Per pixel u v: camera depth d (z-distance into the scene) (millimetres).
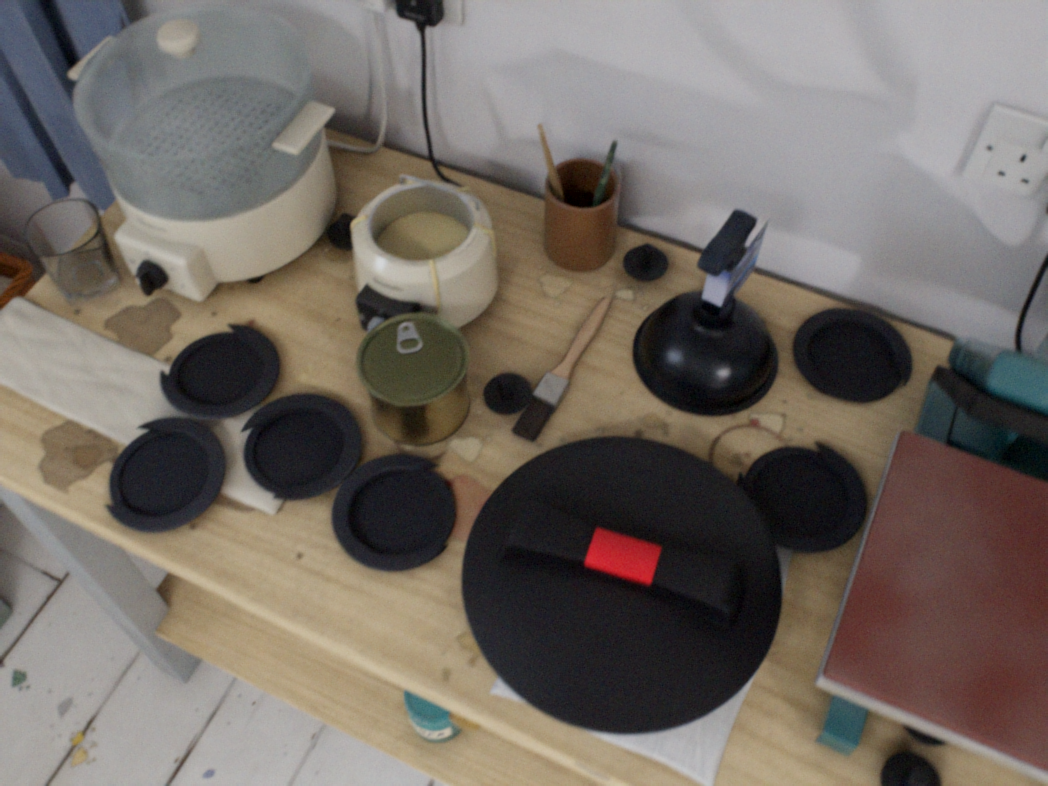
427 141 1191
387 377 964
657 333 1032
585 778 1383
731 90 991
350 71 1216
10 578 1773
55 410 1037
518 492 931
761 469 987
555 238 1105
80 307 1116
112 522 966
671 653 834
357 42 1172
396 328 996
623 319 1097
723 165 1070
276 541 954
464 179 1220
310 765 1589
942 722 726
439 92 1176
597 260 1124
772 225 1104
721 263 885
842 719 812
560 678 830
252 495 979
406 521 961
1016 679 741
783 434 1013
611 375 1056
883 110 931
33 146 1561
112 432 1021
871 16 865
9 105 1500
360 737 1418
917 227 1017
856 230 1056
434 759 1400
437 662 886
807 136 993
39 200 1862
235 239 1058
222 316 1106
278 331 1094
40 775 1581
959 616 770
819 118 970
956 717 727
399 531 955
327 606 917
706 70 986
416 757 1401
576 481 929
